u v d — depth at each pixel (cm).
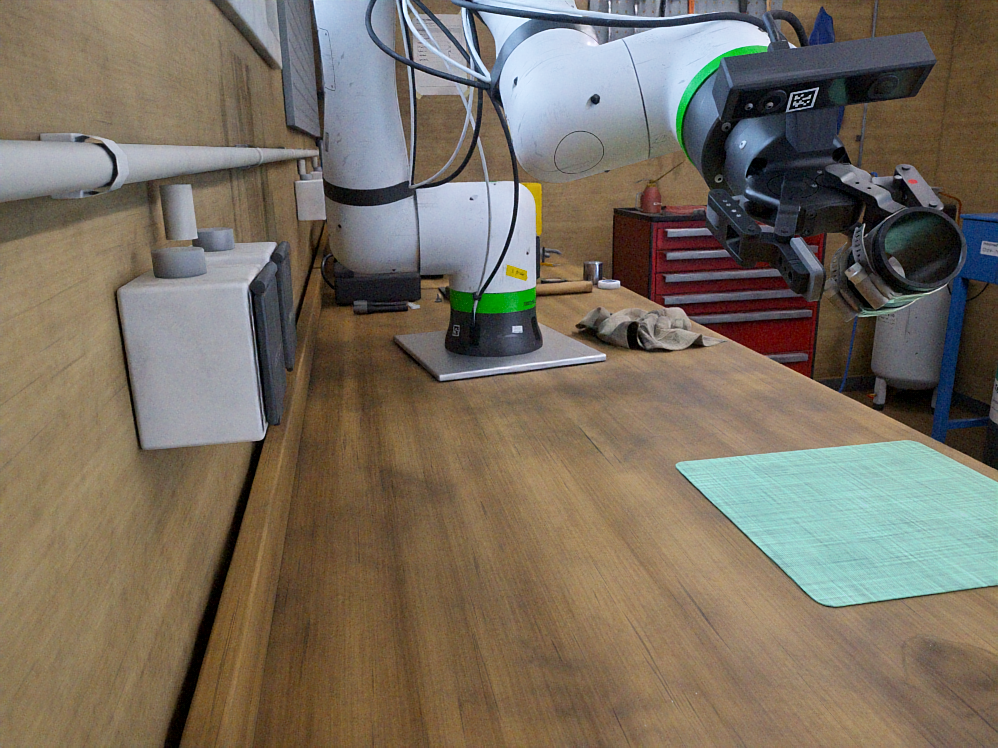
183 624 41.8
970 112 339.1
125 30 38.8
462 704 45.5
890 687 46.2
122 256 35.5
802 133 49.2
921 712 44.1
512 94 67.9
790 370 110.4
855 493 71.2
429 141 315.9
